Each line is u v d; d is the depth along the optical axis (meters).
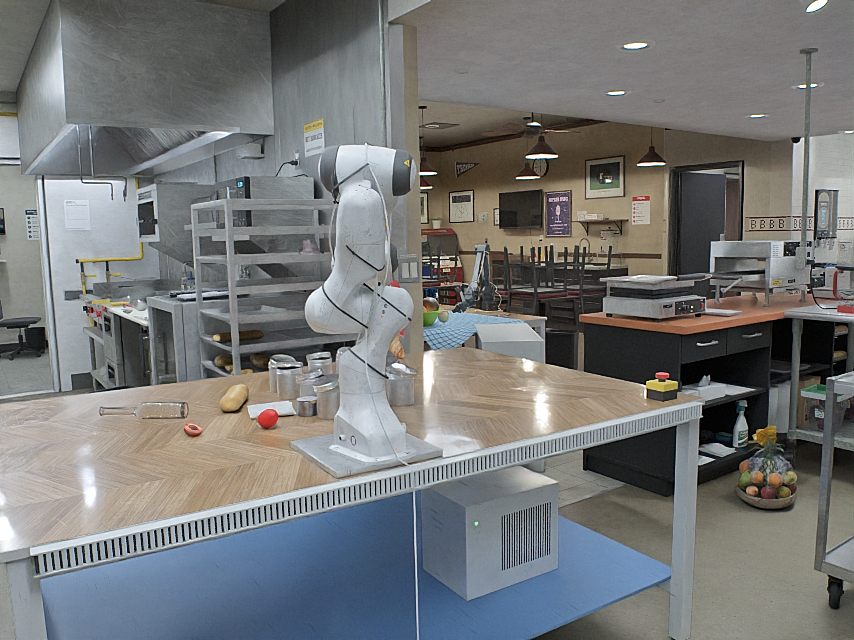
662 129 8.551
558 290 6.508
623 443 3.723
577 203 9.830
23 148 5.652
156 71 3.744
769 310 3.895
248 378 2.619
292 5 3.813
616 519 3.288
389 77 3.065
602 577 2.259
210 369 3.452
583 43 3.444
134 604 2.137
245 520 1.365
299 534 2.645
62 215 6.233
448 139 11.357
